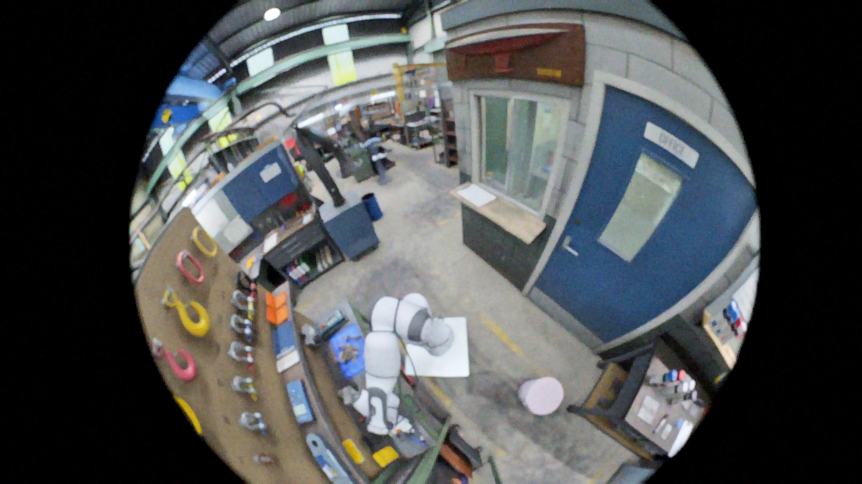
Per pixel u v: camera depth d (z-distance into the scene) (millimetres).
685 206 329
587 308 1193
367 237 2374
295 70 3565
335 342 907
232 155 1631
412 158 5094
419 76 6134
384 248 2642
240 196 1189
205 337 159
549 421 922
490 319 1772
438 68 5110
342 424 487
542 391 957
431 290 2094
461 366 904
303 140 1322
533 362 1382
